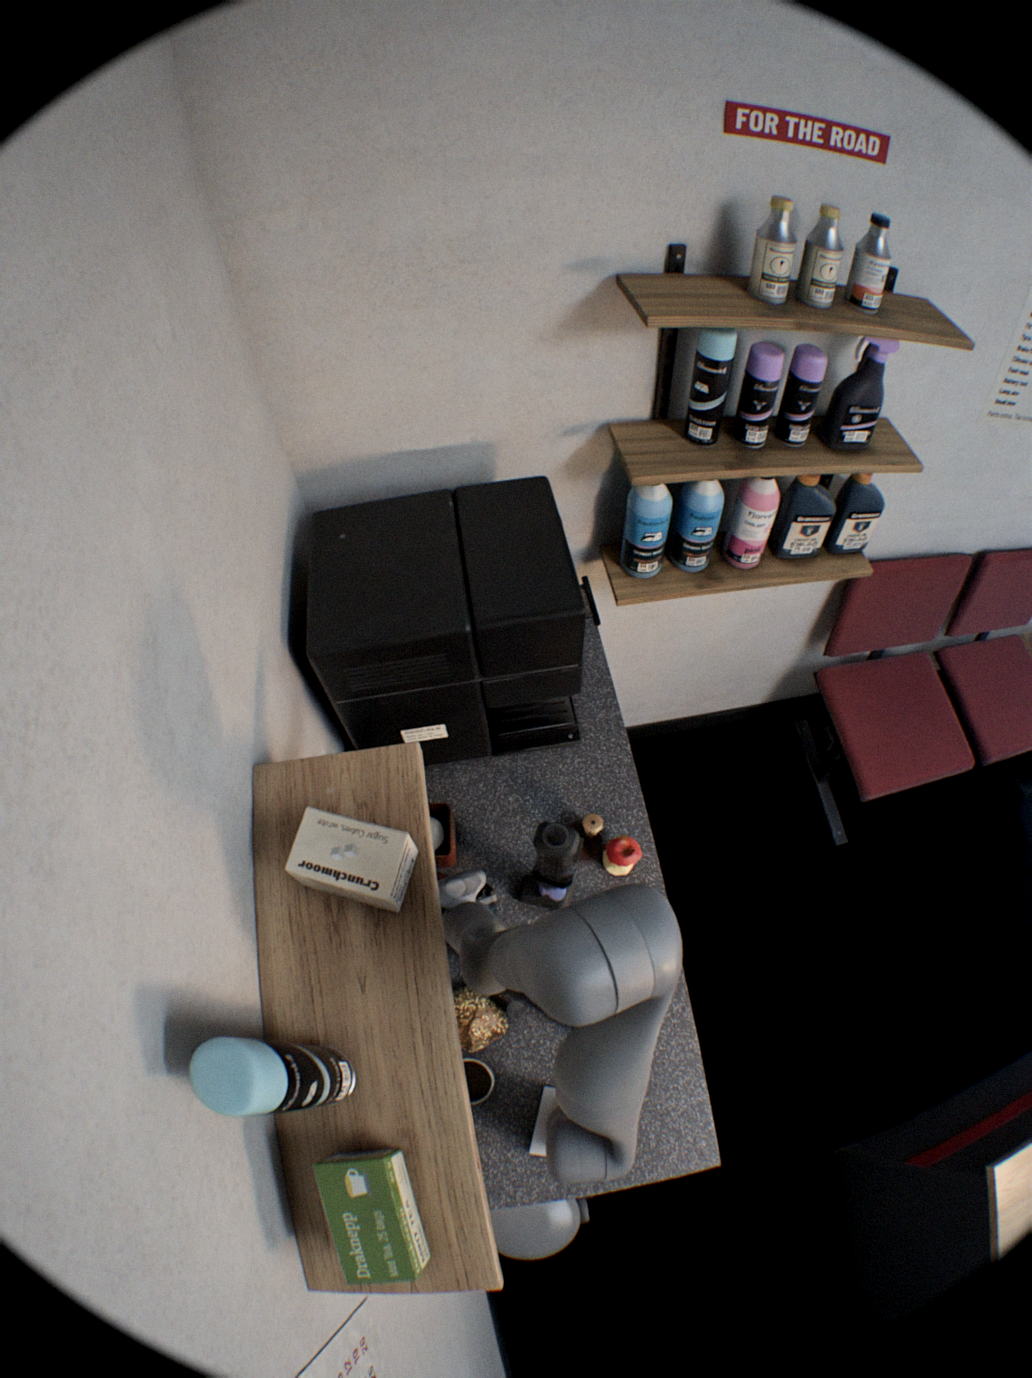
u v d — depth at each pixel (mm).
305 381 985
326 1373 371
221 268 748
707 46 536
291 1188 509
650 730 2259
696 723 2272
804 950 1889
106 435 459
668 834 2122
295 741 960
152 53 390
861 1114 1580
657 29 517
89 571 432
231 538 781
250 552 856
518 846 1208
